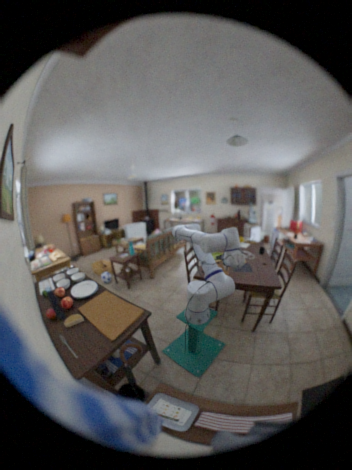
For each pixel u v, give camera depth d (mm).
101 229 4329
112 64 289
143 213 6719
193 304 776
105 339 471
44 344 214
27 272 663
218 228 4718
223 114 1105
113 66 313
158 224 6464
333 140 584
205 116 1196
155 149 2278
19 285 298
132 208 5986
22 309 206
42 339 230
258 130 1302
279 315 1195
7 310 95
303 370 338
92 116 882
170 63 389
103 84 479
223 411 204
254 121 1107
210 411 221
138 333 1244
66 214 2972
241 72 388
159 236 2682
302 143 1168
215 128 1482
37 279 924
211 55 276
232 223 4438
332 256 1177
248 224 3778
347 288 854
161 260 2803
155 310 1660
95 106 736
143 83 598
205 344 1064
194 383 635
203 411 229
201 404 278
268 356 715
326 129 508
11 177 354
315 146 1037
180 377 709
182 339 1160
